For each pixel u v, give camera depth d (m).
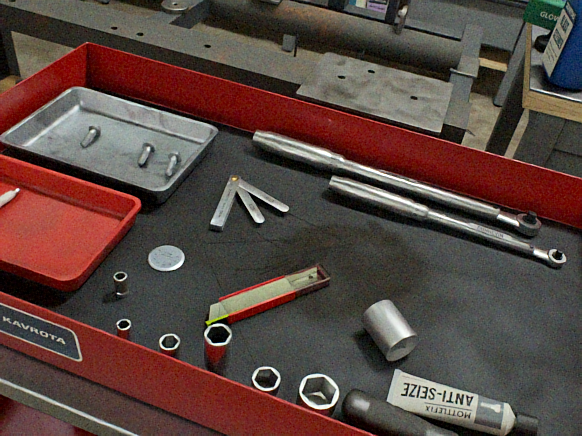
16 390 0.491
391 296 0.592
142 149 0.735
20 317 0.469
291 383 0.500
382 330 0.519
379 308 0.532
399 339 0.508
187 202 0.670
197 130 0.752
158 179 0.692
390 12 1.332
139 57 0.793
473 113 2.654
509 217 0.696
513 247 0.662
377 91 0.994
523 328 0.580
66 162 0.654
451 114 0.973
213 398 0.443
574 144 1.000
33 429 0.861
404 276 0.617
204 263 0.598
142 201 0.662
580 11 0.888
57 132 0.743
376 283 0.604
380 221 0.683
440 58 1.230
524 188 0.714
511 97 1.458
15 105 0.708
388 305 0.535
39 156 0.663
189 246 0.615
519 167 0.700
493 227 0.699
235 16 1.335
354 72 1.040
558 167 1.054
